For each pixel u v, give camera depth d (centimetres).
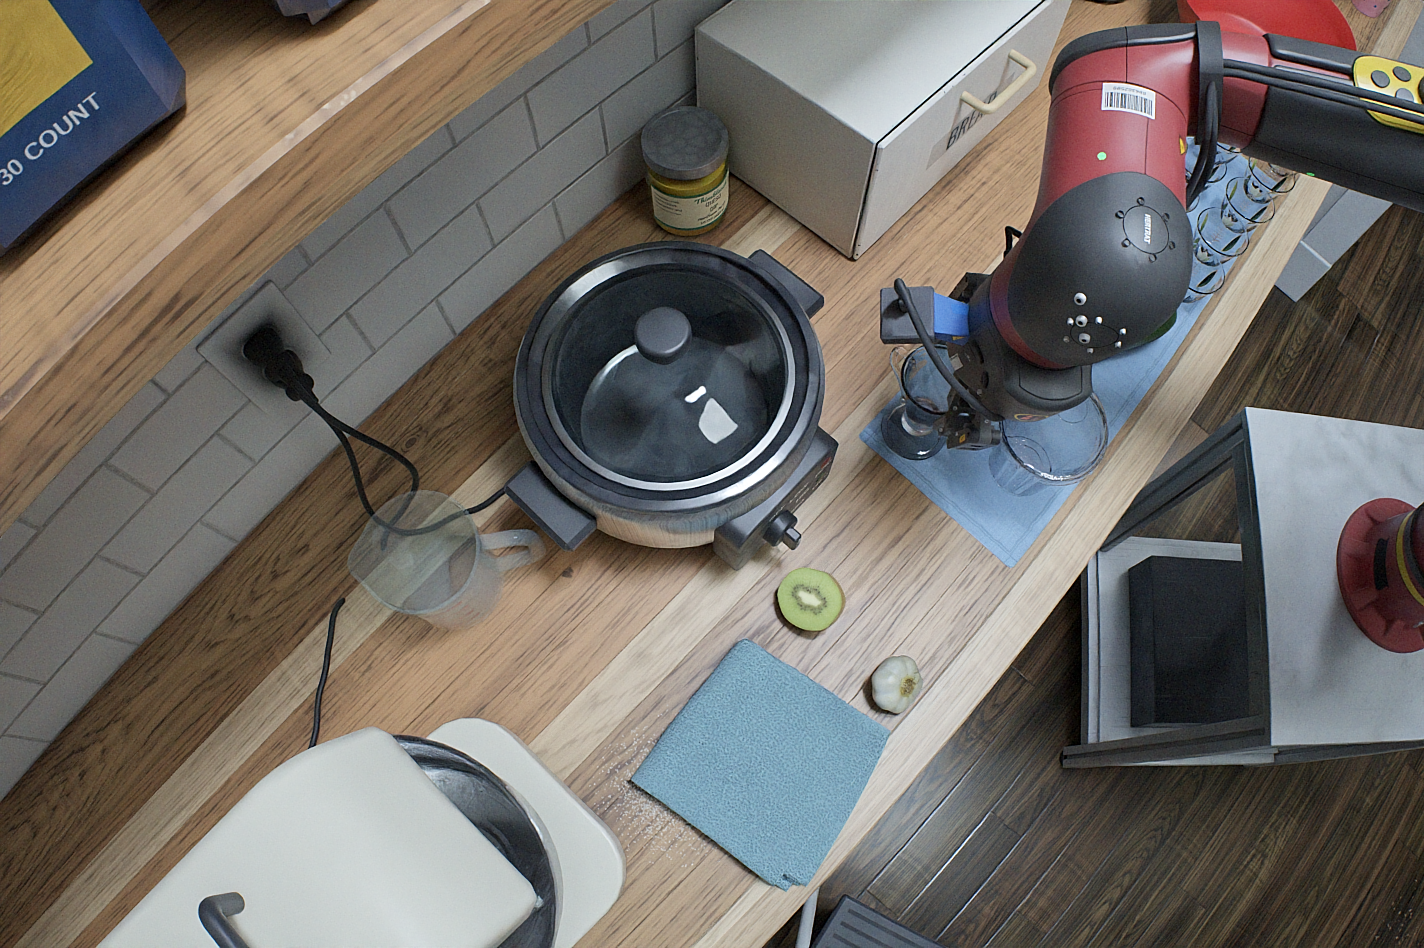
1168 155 43.4
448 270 79.9
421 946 38.0
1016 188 94.4
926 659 76.4
